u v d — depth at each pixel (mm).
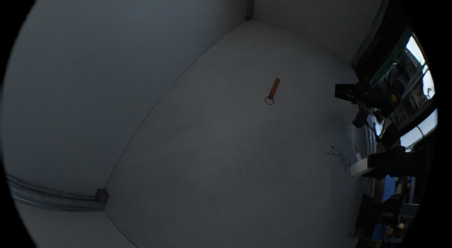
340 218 198
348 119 358
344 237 152
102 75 195
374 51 452
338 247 139
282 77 459
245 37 619
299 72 476
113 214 243
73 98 141
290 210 250
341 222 189
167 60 374
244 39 606
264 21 764
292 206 255
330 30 501
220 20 518
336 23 423
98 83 193
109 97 237
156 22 252
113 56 199
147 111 394
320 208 235
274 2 581
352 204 207
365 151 276
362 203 176
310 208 242
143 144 354
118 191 282
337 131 339
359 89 177
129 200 272
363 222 133
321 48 620
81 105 167
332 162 293
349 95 251
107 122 255
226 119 381
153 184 299
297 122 366
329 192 252
